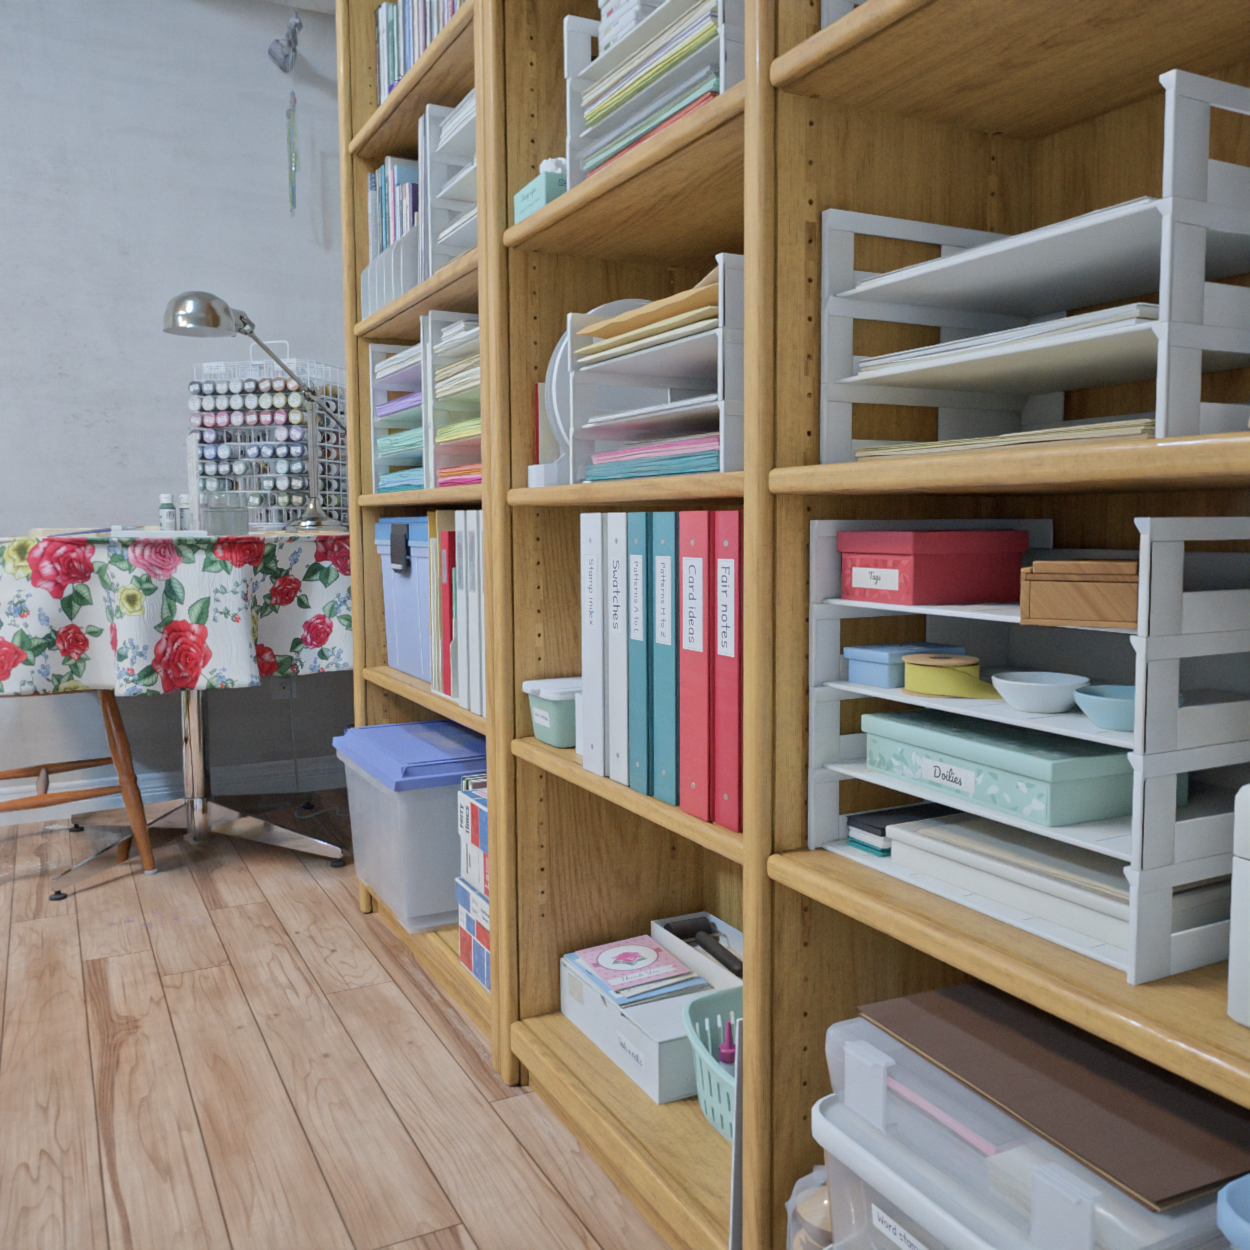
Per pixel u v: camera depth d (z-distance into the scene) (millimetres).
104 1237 1227
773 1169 1007
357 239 2138
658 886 1630
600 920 1590
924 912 828
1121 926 743
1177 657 692
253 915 2236
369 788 1994
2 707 2911
